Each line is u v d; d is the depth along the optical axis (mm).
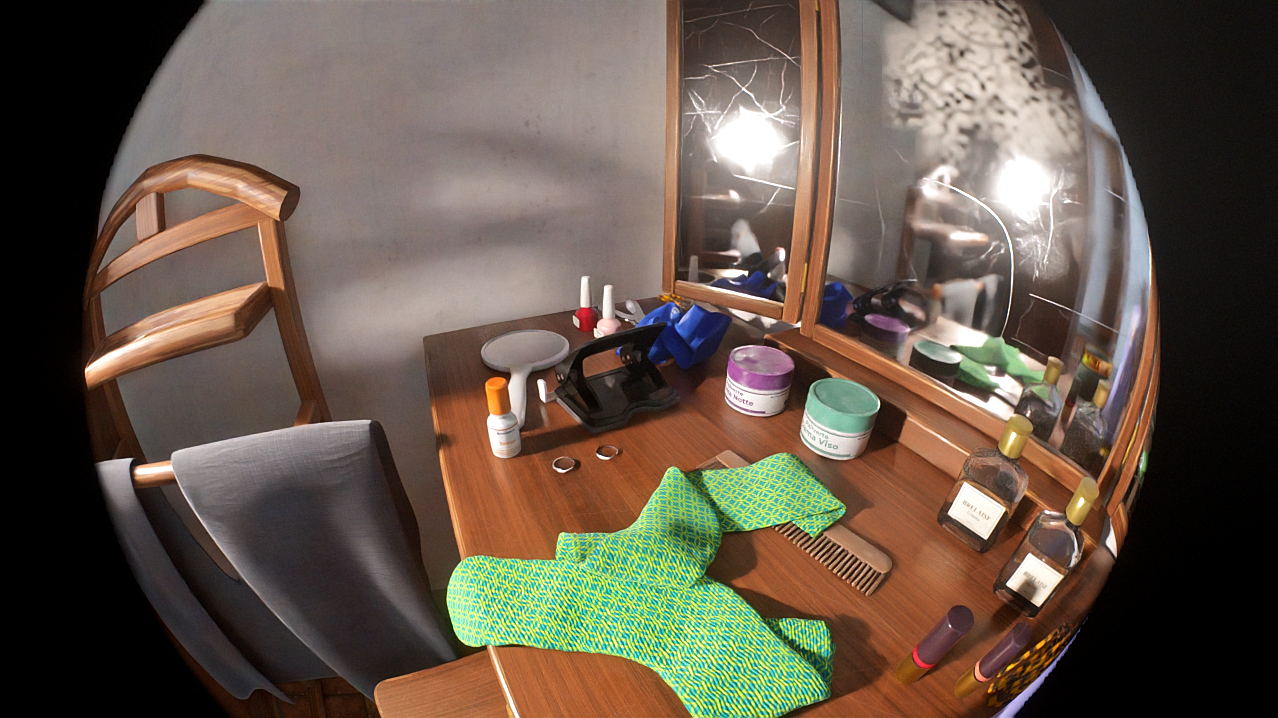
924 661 142
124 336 262
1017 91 203
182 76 266
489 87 539
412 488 726
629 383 460
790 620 205
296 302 400
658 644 203
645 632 209
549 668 190
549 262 691
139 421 398
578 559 244
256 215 328
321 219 501
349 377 603
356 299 569
